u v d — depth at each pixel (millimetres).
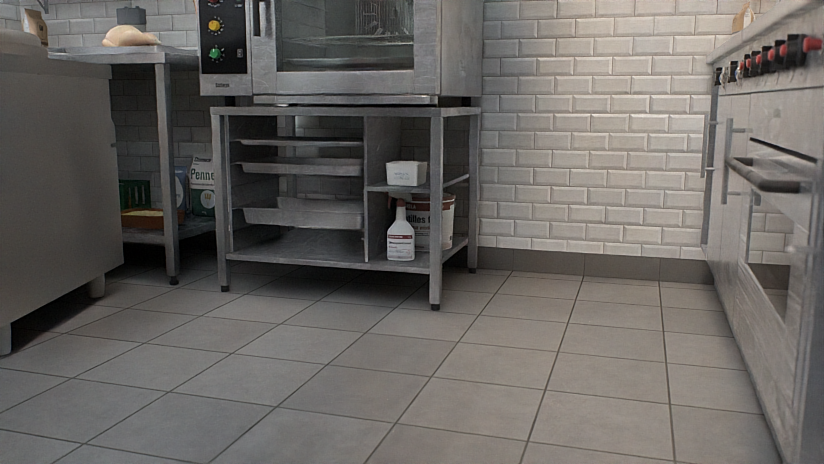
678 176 2903
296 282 2956
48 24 3673
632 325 2395
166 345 2188
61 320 2434
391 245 2655
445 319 2458
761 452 1524
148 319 2449
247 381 1909
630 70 2891
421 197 2804
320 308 2585
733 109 2107
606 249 3034
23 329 2336
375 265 2598
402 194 2639
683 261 2943
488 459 1495
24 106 2117
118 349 2151
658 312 2543
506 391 1847
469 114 2833
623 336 2282
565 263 3087
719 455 1511
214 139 2706
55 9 3646
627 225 2993
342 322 2422
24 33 2264
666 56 2844
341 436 1597
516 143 3073
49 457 1495
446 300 2693
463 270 3173
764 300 1436
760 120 1617
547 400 1792
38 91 2192
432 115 2443
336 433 1611
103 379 1918
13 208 2064
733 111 2104
